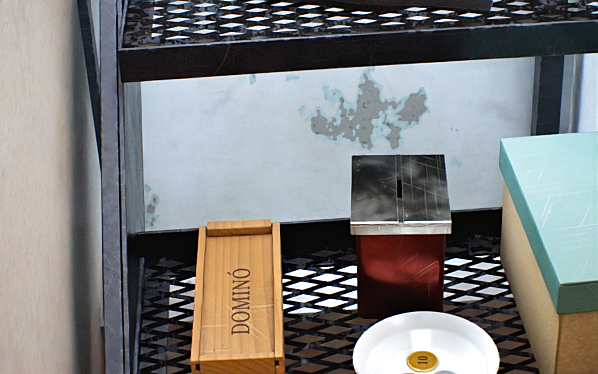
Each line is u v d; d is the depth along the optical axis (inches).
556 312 34.23
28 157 34.27
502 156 39.87
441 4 41.66
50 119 38.42
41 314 34.59
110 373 37.87
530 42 40.90
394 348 38.26
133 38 41.03
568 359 35.30
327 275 48.72
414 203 38.50
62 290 38.52
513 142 39.79
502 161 39.93
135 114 45.11
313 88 84.31
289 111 85.11
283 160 87.10
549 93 82.72
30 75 35.36
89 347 43.41
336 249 43.33
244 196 88.44
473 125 86.62
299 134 86.10
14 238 31.54
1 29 31.51
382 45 40.63
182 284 42.00
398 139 86.82
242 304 38.12
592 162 38.64
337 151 87.01
